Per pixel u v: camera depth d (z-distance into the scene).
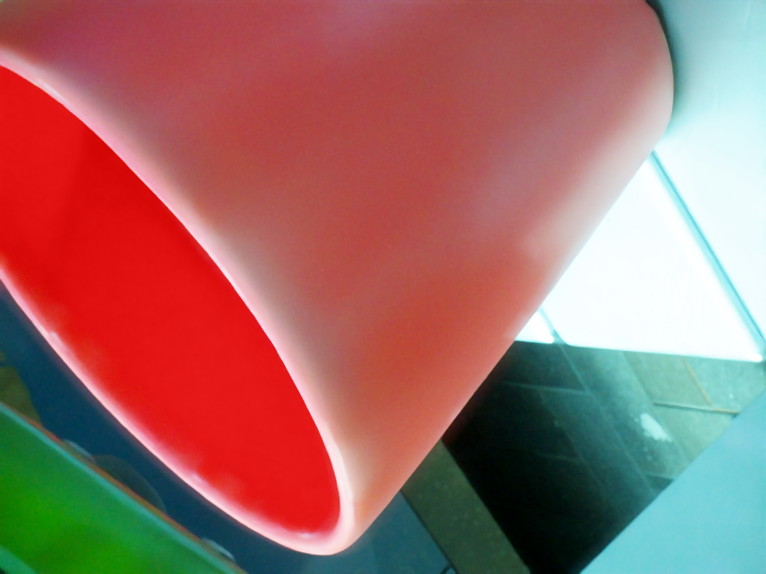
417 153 0.333
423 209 0.333
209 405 0.405
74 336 0.406
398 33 0.336
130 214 0.409
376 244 0.327
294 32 0.330
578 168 0.360
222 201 0.314
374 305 0.327
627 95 0.367
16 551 0.109
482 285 0.346
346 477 0.335
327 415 0.325
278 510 0.385
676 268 0.425
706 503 1.471
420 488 2.167
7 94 0.381
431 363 0.341
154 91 0.318
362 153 0.327
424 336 0.337
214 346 0.409
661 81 0.375
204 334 0.410
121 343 0.407
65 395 1.930
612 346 0.467
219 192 0.314
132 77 0.319
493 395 2.476
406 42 0.337
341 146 0.326
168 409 0.405
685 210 0.415
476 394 2.510
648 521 1.461
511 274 0.352
